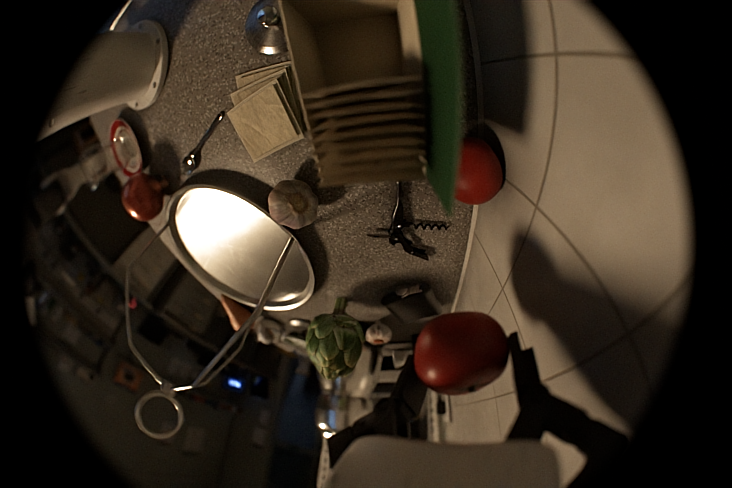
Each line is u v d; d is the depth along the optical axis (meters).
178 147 0.179
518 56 0.064
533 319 0.110
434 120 0.083
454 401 0.339
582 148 0.050
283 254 0.224
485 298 0.211
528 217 0.113
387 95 0.080
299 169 0.204
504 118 0.111
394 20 0.096
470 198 0.146
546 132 0.073
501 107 0.109
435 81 0.067
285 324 0.505
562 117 0.056
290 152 0.191
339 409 0.308
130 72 0.068
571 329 0.068
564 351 0.070
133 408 0.725
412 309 0.345
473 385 0.086
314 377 4.196
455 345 0.088
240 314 0.424
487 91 0.118
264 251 0.296
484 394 0.187
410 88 0.117
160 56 0.086
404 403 0.097
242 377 2.269
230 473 1.204
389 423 0.080
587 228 0.058
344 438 0.087
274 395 2.191
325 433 0.290
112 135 0.132
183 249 0.309
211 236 0.283
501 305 0.168
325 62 0.127
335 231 0.262
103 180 0.866
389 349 0.579
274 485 1.670
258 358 2.702
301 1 0.059
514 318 0.140
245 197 0.219
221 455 1.379
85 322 0.569
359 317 0.427
